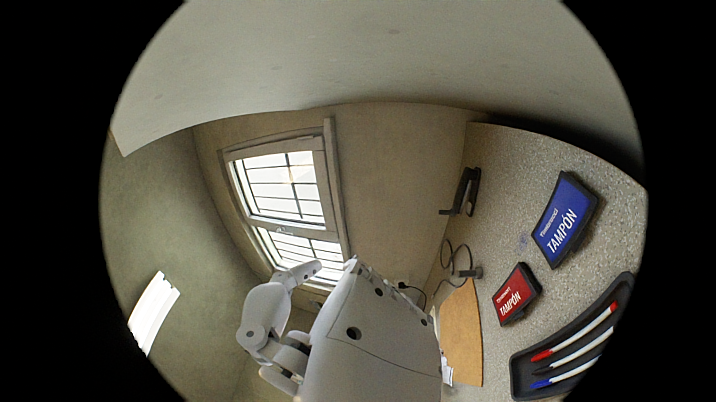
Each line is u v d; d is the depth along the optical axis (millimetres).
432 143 499
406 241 733
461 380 175
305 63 94
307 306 1522
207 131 579
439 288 600
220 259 940
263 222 890
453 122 449
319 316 55
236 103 144
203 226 792
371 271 135
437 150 508
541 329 77
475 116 420
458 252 474
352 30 54
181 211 574
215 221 928
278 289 69
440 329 448
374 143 533
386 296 80
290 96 214
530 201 174
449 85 169
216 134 585
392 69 131
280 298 64
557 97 55
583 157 61
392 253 788
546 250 116
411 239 722
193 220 691
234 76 67
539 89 66
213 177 760
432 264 794
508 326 149
